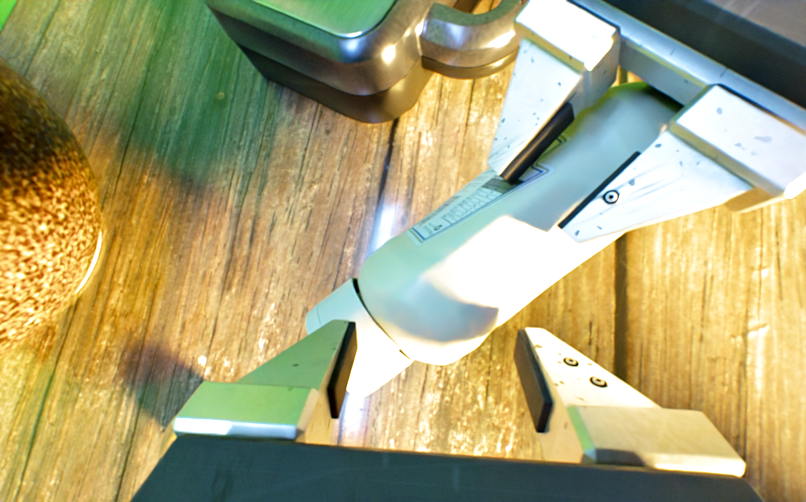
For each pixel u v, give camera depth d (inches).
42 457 10.00
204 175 11.48
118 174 12.05
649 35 3.24
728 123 2.76
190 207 11.27
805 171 2.54
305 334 9.67
